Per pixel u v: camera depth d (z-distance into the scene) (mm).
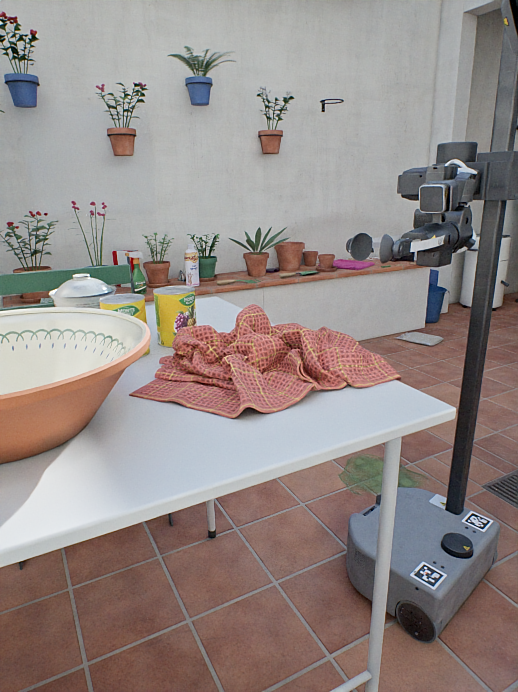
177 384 704
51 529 410
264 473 495
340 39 3018
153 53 2536
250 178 2992
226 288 2626
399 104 3364
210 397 660
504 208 1026
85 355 680
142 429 580
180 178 2787
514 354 2909
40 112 2369
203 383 705
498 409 2203
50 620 1156
